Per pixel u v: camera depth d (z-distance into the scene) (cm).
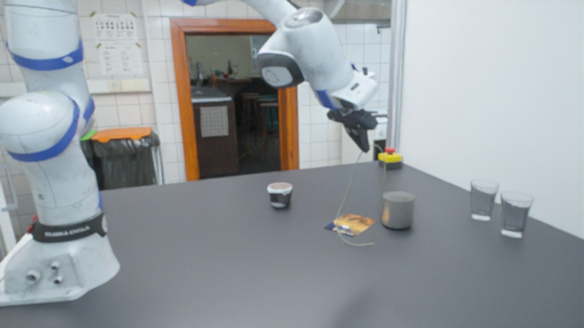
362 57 315.5
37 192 69.4
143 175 257.8
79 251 72.7
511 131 106.9
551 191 97.1
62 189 69.5
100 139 238.8
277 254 86.6
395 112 159.4
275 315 65.7
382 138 270.3
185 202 120.9
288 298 70.4
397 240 92.0
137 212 113.6
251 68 710.5
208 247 90.8
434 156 140.7
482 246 88.0
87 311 68.0
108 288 74.9
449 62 127.9
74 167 69.4
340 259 83.8
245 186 135.3
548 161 97.0
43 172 66.6
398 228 97.4
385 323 63.1
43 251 71.5
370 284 74.2
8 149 60.8
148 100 283.5
